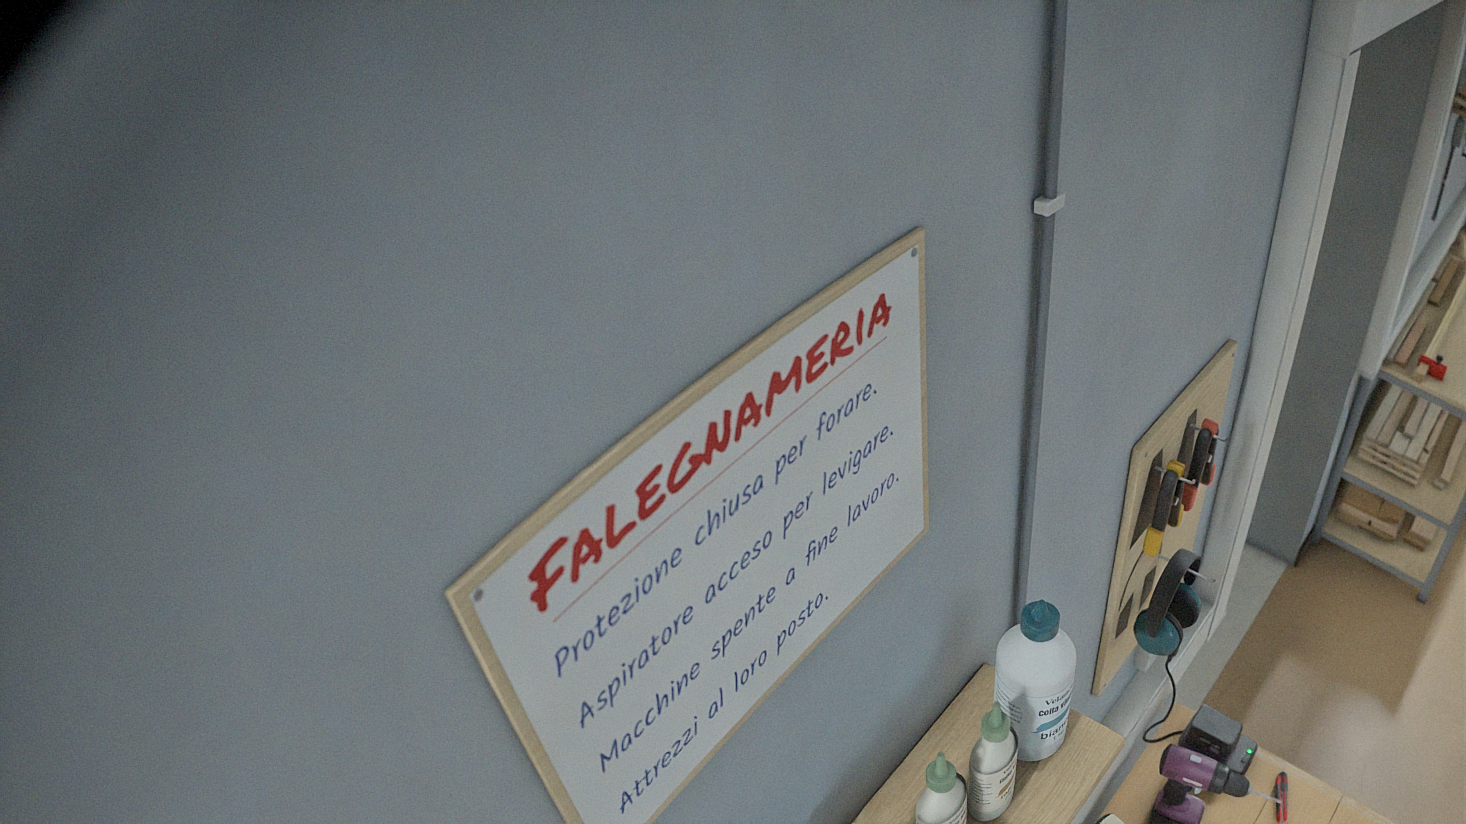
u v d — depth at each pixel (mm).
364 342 387
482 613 536
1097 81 799
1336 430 3132
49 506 279
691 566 687
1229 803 2073
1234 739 2037
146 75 220
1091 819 2469
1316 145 1322
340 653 464
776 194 567
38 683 305
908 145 643
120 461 303
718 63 464
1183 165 1056
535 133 399
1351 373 2939
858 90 568
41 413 258
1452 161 3015
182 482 336
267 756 446
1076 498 1300
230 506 365
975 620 1206
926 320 790
